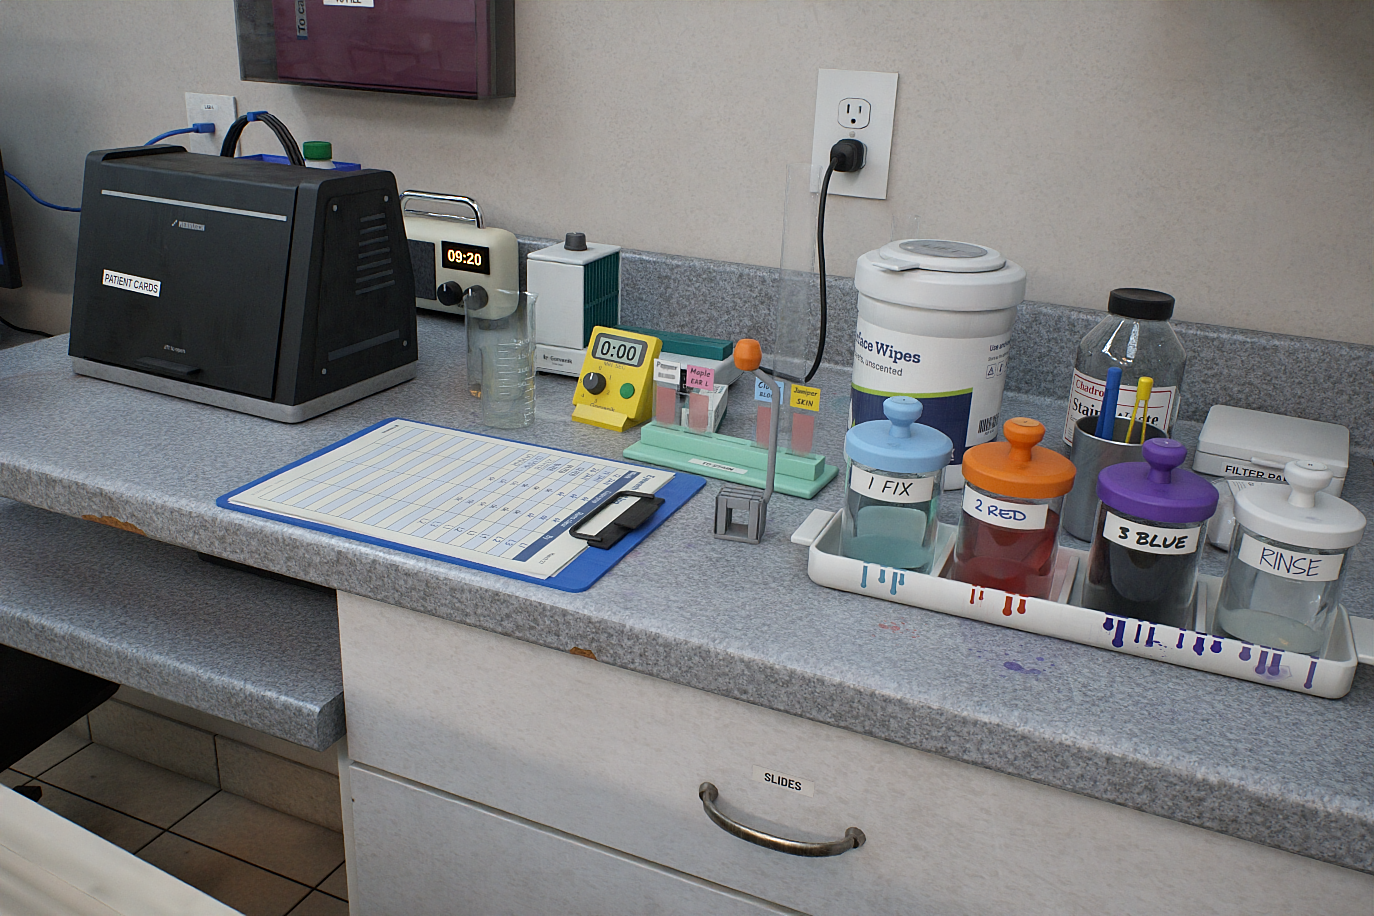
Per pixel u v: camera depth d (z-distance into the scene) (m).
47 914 0.503
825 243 1.293
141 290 1.131
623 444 1.064
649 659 0.768
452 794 0.929
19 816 0.561
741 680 0.744
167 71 1.592
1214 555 0.893
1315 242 1.100
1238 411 1.117
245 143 1.576
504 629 0.811
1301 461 0.719
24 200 1.781
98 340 1.159
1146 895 0.704
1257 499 0.726
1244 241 1.124
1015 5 1.142
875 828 0.768
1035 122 1.167
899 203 1.247
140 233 1.129
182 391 1.121
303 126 1.529
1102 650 0.752
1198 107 1.105
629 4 1.299
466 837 0.928
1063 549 0.832
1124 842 0.699
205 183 1.093
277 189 1.058
